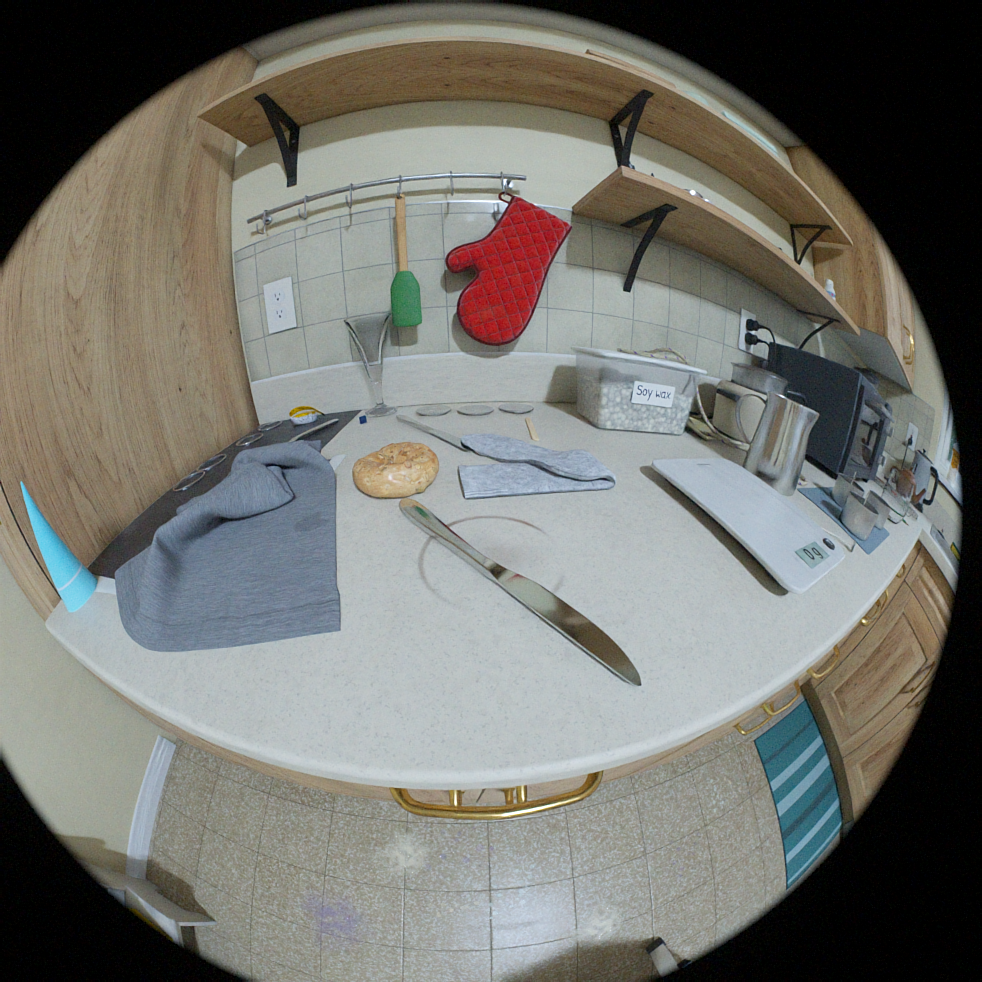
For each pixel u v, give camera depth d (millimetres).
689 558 184
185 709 100
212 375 444
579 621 147
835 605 103
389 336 532
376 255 438
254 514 252
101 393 204
